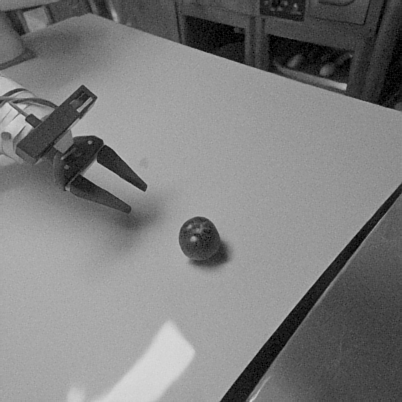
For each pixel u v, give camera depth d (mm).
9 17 2790
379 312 264
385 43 968
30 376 443
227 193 622
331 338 254
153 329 462
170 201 624
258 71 929
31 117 445
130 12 1690
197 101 859
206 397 401
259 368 857
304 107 784
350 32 1011
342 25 1015
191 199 621
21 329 487
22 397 428
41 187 695
